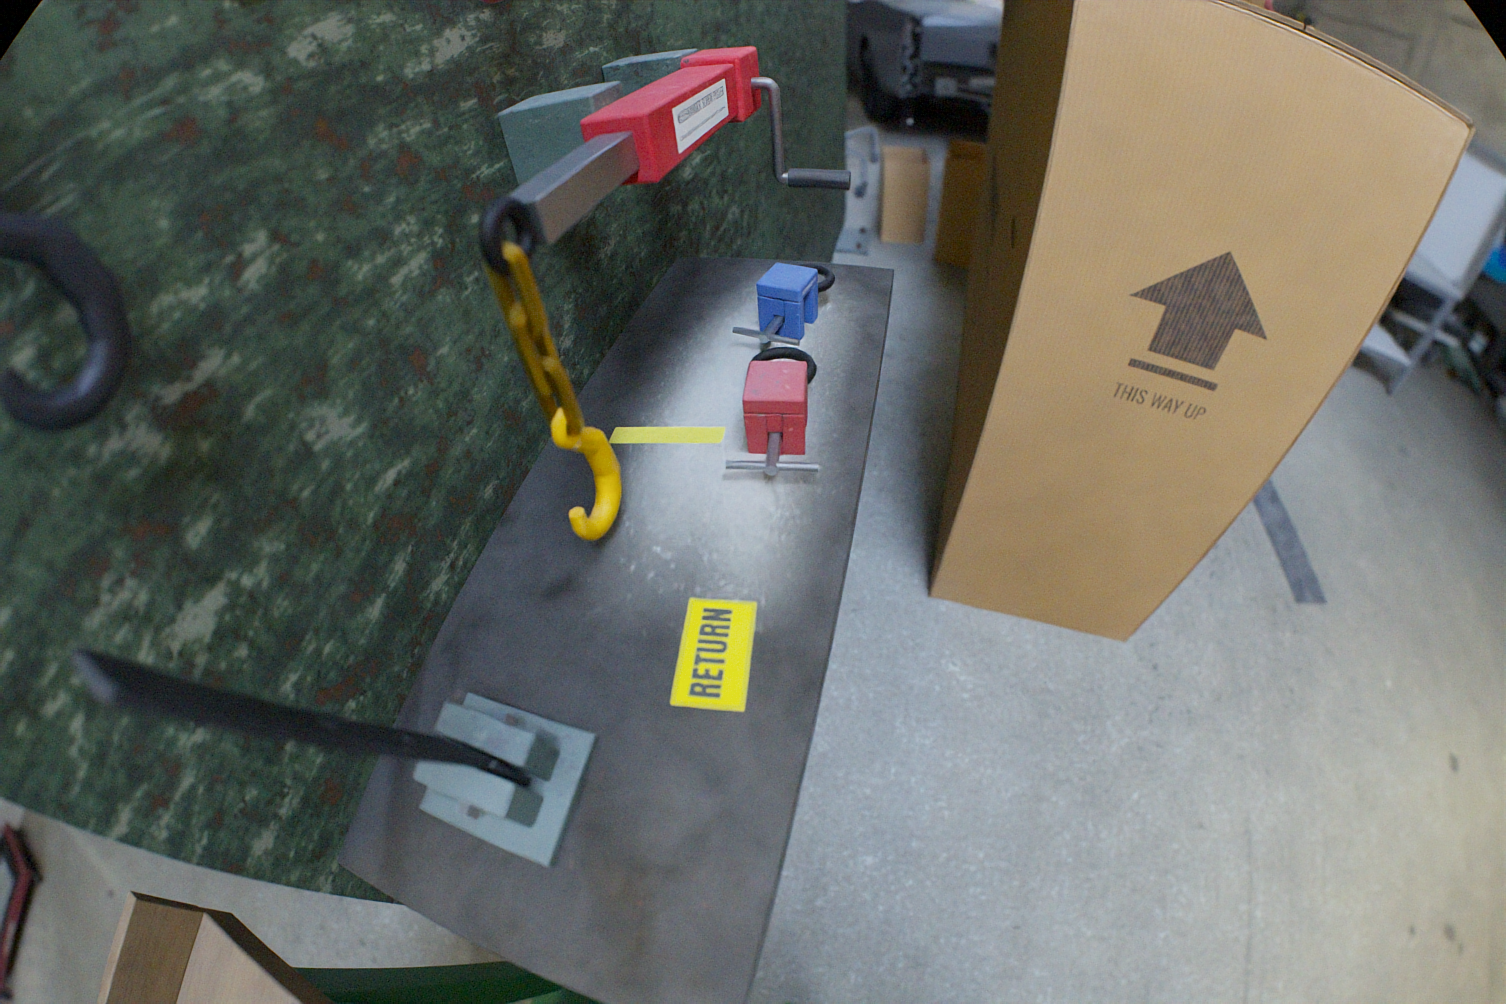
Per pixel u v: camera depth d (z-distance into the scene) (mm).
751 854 340
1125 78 423
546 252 503
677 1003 286
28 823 1029
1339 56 266
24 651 127
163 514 204
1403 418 1680
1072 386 793
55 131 87
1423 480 1456
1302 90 322
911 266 2388
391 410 364
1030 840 1041
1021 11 816
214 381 221
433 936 996
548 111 368
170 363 191
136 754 188
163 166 150
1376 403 1745
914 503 1582
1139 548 1008
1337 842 863
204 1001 229
